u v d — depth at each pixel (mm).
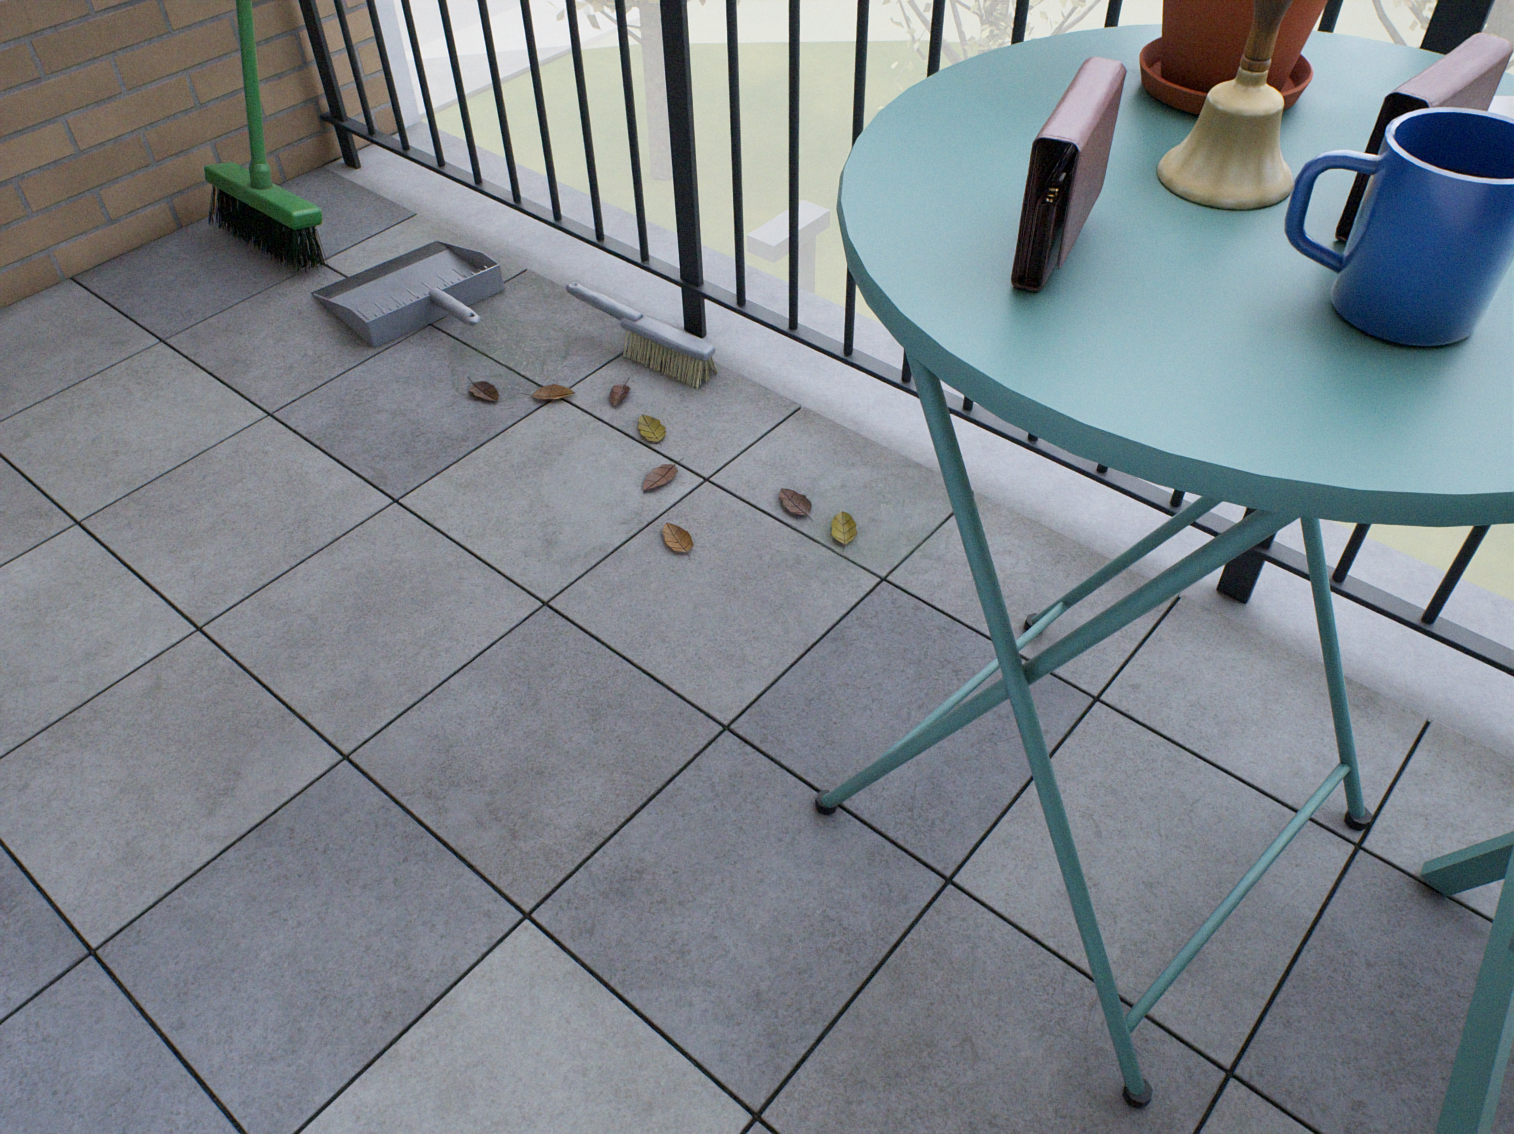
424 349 1858
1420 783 1264
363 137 2184
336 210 2170
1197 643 1406
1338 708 1163
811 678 1381
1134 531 1546
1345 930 1149
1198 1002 1102
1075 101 632
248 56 1882
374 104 2320
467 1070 1071
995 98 840
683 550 1526
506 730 1337
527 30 1729
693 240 1749
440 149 2066
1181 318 646
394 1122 1041
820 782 1280
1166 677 1371
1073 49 896
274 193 1989
